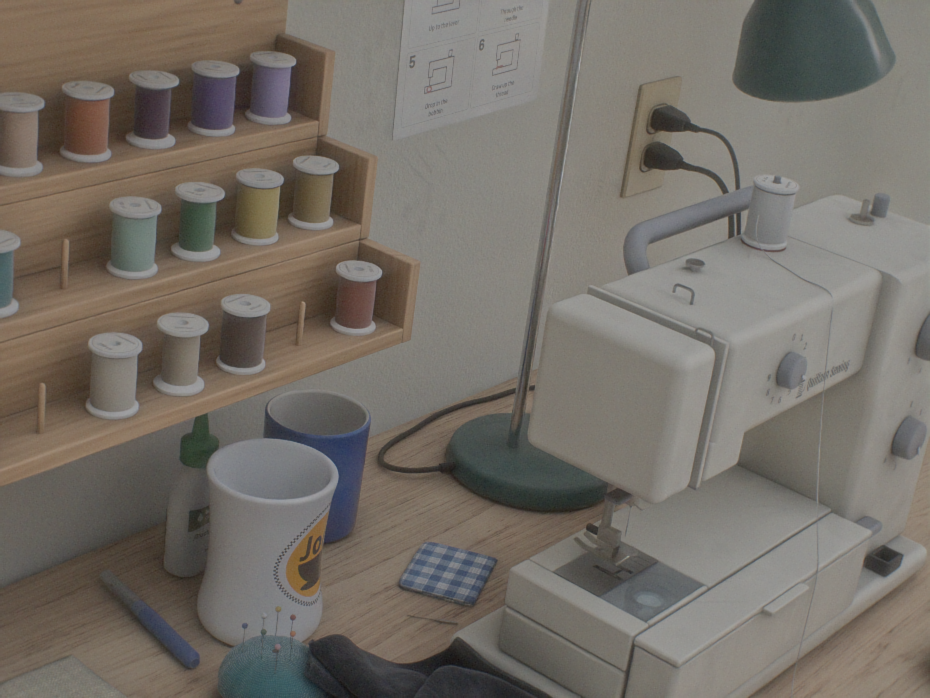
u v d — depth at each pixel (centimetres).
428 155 146.1
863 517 130.8
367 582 129.3
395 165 143.1
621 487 107.6
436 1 139.5
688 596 115.2
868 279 119.5
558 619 113.8
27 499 124.5
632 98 167.5
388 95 139.2
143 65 116.8
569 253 168.9
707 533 123.2
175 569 126.2
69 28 110.9
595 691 113.3
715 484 130.1
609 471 107.8
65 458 102.9
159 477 134.5
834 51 135.3
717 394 107.0
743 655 116.1
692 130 168.8
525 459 145.0
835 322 117.1
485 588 130.7
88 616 120.8
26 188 106.3
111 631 119.5
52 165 109.4
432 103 143.8
